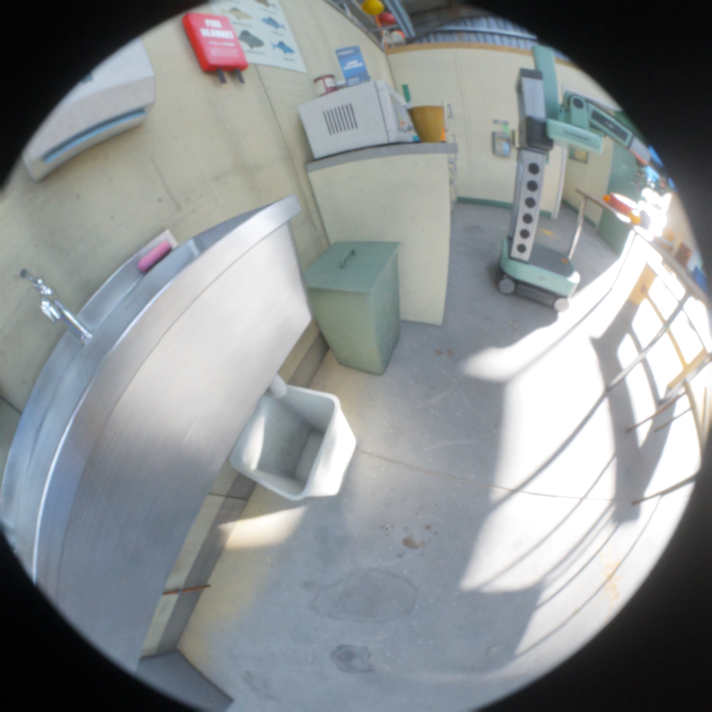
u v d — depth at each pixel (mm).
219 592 515
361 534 634
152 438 135
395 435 845
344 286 650
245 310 213
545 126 276
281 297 262
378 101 385
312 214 826
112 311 241
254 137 443
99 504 79
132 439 117
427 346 1067
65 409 167
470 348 985
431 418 843
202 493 196
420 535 577
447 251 769
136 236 296
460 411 819
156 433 139
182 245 334
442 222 679
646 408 348
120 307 253
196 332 164
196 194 385
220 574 578
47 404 160
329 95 401
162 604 301
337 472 659
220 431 216
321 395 589
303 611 455
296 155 626
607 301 799
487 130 1317
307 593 508
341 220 861
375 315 720
